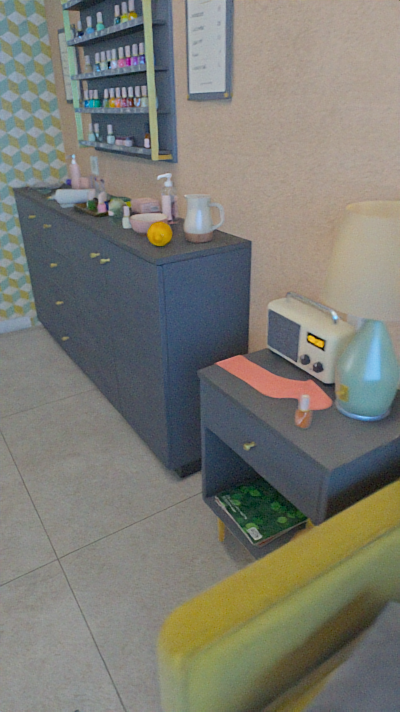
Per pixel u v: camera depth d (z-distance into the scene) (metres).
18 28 2.490
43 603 1.381
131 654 1.248
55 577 1.456
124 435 2.072
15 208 2.803
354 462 0.968
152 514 1.670
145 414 1.802
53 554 1.530
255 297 1.614
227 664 0.692
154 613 1.346
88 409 2.256
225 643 0.687
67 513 1.682
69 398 2.344
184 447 1.740
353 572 0.806
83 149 2.568
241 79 1.402
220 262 1.513
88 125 2.429
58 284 2.376
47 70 2.628
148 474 1.850
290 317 1.241
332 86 1.145
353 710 0.605
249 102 1.398
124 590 1.412
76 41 2.059
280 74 1.272
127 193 2.249
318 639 0.818
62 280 2.296
